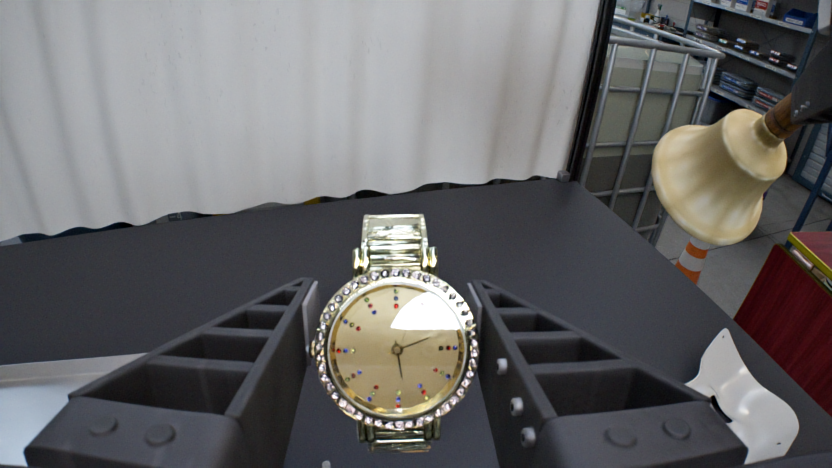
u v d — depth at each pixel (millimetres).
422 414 104
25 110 499
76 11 466
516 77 737
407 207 736
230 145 634
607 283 600
